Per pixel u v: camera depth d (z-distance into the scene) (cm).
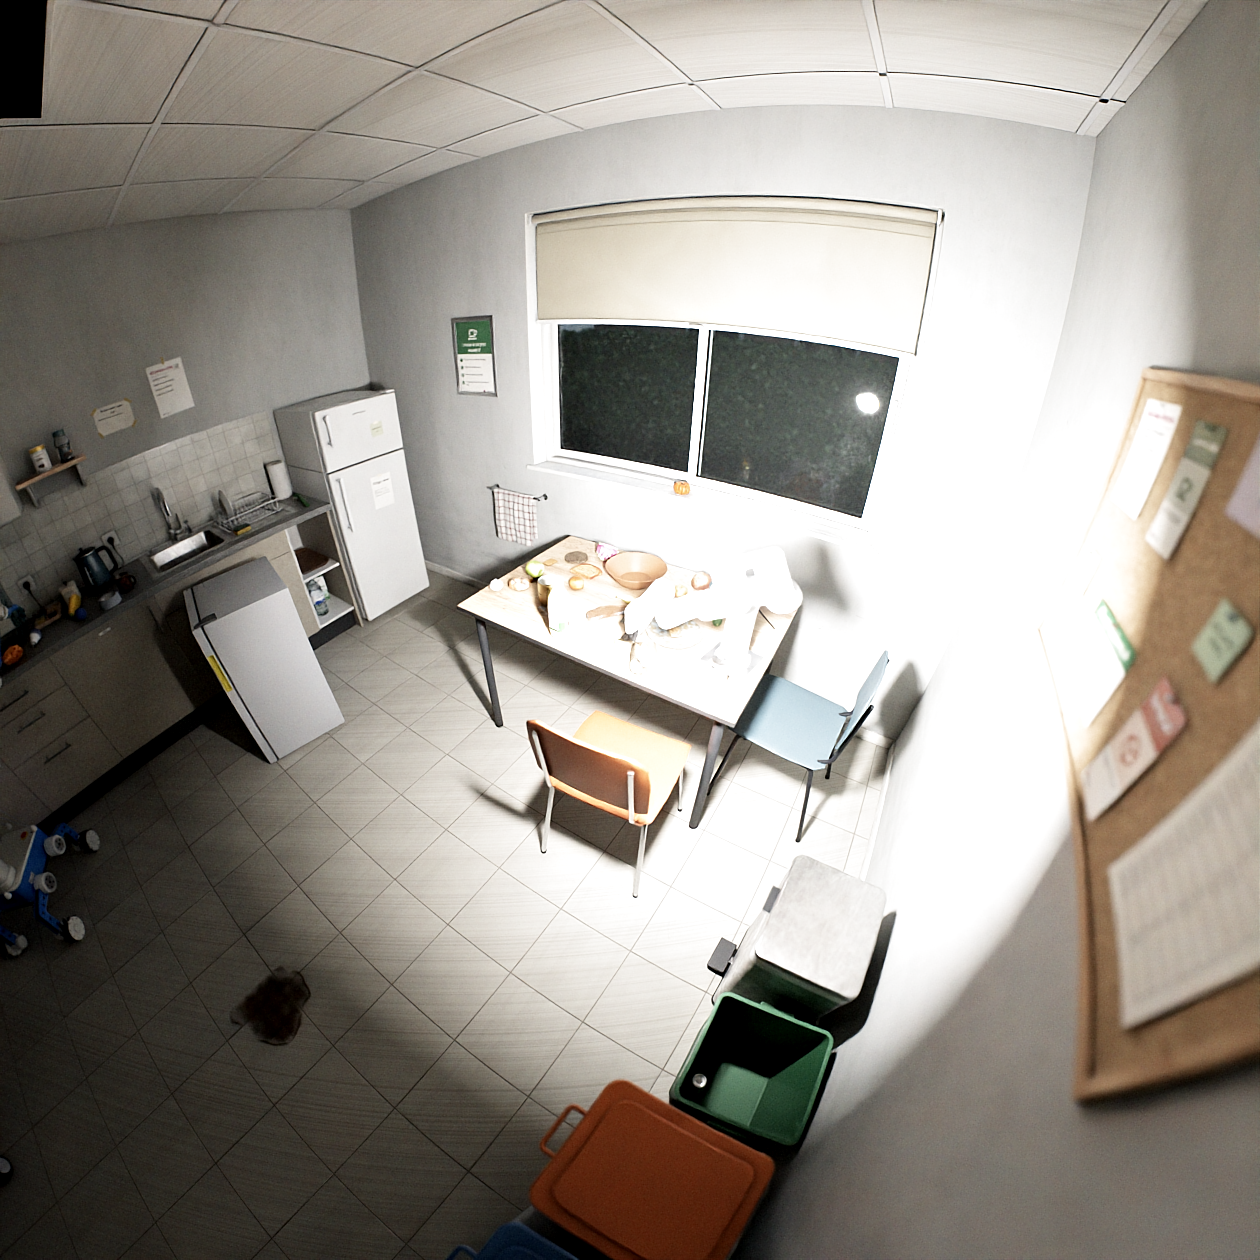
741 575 121.4
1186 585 40.3
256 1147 83.4
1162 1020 21.5
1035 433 125.1
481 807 200.8
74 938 114.5
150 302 158.8
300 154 126.2
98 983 108.6
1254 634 26.8
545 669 276.2
